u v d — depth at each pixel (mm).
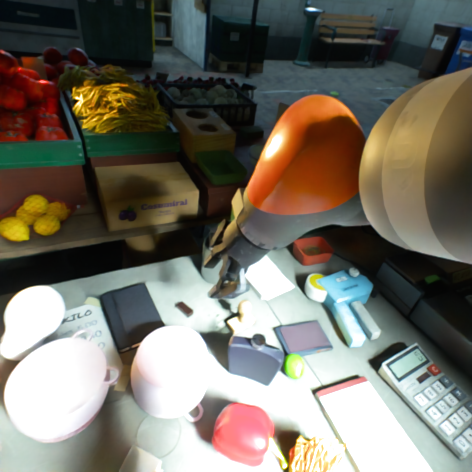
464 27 6510
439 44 6940
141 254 1501
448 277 802
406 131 242
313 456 500
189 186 1202
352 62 7988
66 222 1145
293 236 468
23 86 1240
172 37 6806
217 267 768
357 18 7403
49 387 509
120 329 662
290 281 844
